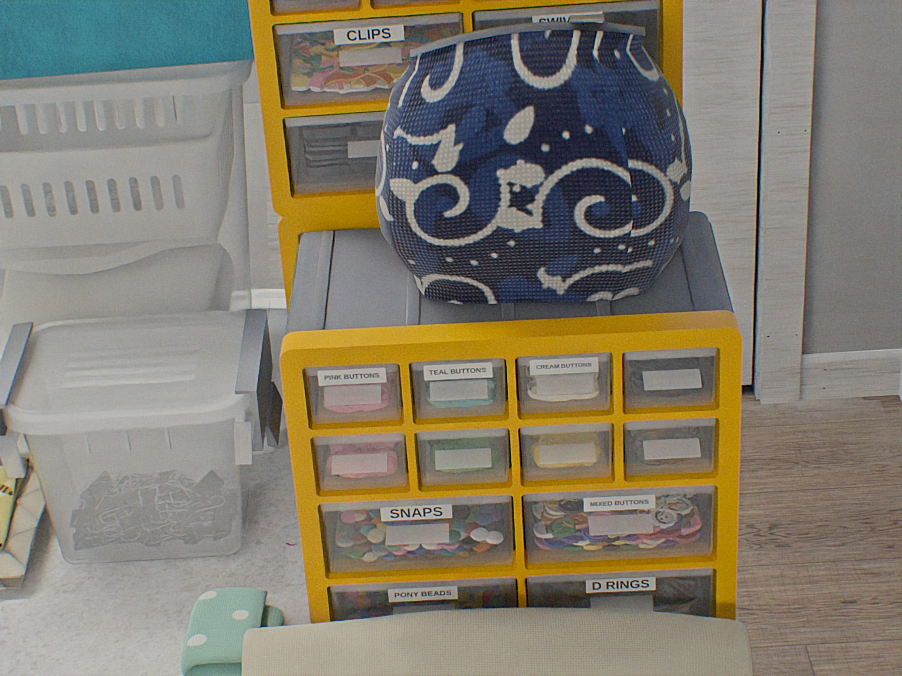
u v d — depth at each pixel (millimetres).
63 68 1368
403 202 1148
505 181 1128
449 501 1213
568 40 1126
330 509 1214
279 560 1388
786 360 3119
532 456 1231
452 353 1152
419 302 1192
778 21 2820
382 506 1272
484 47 1131
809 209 2996
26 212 1423
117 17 1352
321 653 1181
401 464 1230
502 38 1131
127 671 1292
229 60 1374
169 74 1564
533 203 1132
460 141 1126
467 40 1133
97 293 1514
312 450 1196
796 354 3113
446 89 1128
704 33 2856
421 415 1186
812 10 2813
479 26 1371
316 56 1290
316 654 1181
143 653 1307
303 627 1203
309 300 1205
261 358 1352
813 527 2865
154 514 1370
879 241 3027
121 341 1395
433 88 1132
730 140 2946
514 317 1169
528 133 1120
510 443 1245
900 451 3022
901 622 2667
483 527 1254
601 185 1125
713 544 1244
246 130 1425
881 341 3121
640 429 1184
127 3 1347
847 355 3127
